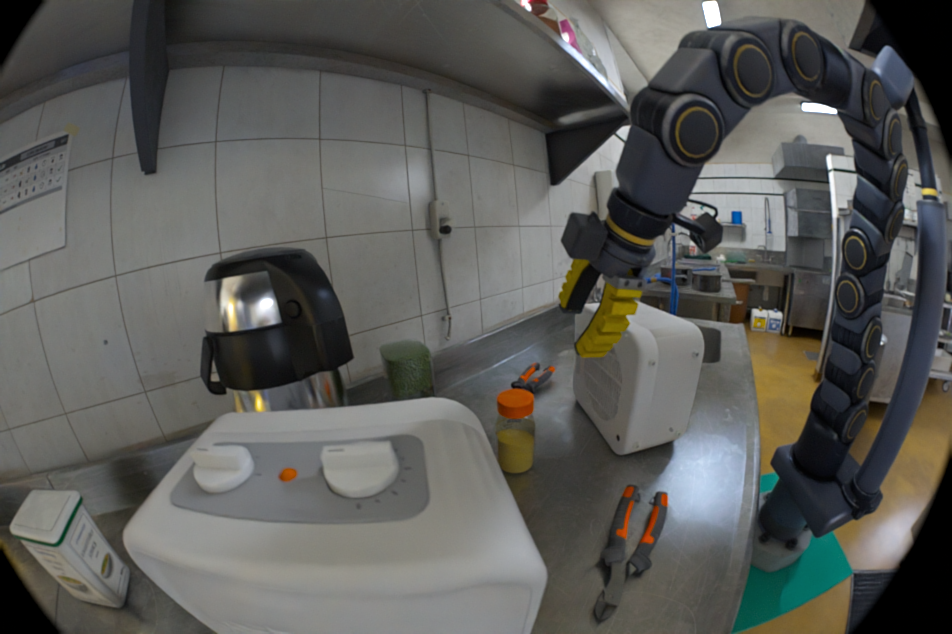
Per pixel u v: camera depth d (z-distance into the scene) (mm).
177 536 63
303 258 283
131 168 259
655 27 1465
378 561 75
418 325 695
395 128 589
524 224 930
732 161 2883
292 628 62
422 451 134
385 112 565
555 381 703
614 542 243
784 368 1746
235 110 364
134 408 295
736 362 603
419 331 698
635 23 1494
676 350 350
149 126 224
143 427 305
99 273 247
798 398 1298
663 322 395
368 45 426
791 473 200
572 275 253
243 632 61
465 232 763
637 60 2074
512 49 481
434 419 164
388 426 159
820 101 63
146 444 305
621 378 406
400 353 405
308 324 253
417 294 684
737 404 440
